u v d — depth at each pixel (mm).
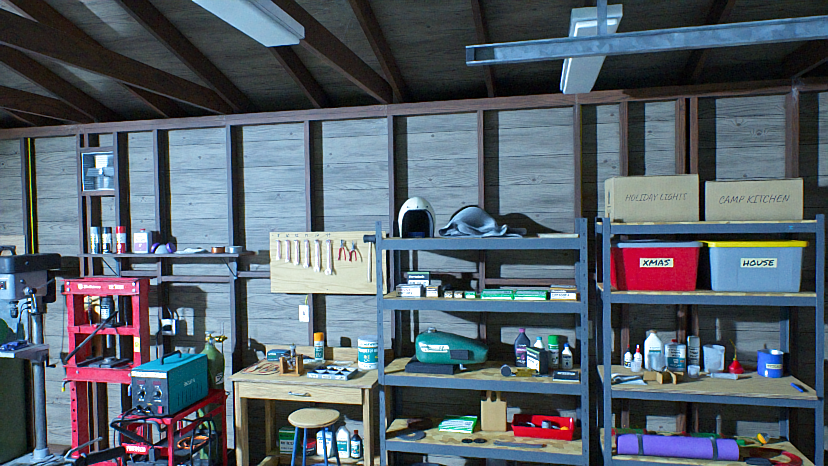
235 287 4171
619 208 3153
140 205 4415
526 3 3049
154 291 4412
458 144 3840
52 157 4585
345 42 3485
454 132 3844
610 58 3515
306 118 3987
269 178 4162
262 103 4325
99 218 4503
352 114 3910
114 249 4481
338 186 4043
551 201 3714
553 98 3605
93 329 4022
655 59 3502
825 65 3477
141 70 3236
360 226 4015
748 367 3481
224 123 4131
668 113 3538
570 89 3177
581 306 3158
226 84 3950
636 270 3148
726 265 3047
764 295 2958
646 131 3570
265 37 2188
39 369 4300
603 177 3637
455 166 3849
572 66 2688
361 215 4012
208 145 4265
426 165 3894
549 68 3658
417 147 3905
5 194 4702
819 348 2906
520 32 3301
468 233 3349
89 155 4498
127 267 4437
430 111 3786
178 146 4323
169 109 4299
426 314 3928
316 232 3977
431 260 3908
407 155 3922
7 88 3756
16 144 4661
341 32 3386
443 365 3454
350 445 3890
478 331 3850
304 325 4136
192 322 4344
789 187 2967
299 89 4086
